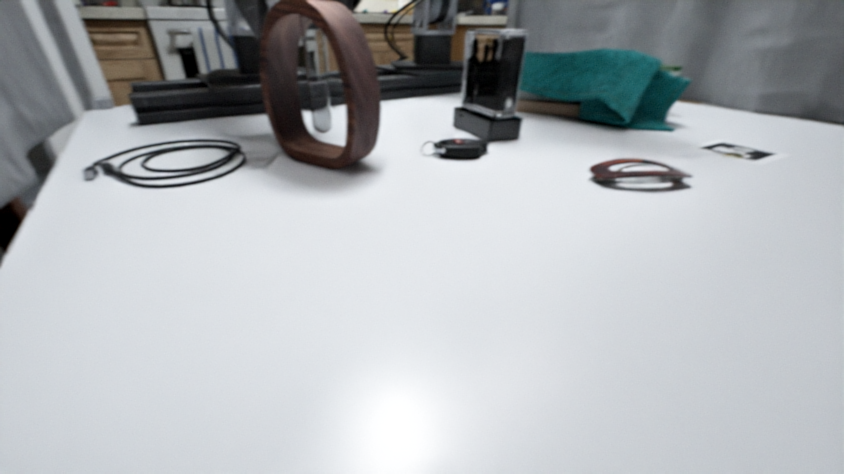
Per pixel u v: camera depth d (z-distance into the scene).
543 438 0.134
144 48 1.541
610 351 0.170
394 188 0.337
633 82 0.524
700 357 0.168
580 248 0.249
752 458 0.129
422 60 0.798
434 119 0.584
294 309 0.193
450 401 0.147
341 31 0.311
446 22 0.806
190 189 0.329
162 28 1.501
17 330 0.178
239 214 0.288
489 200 0.316
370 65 0.336
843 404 0.148
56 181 0.342
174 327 0.181
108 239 0.253
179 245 0.247
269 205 0.302
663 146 0.466
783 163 0.412
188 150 0.429
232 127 0.525
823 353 0.171
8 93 0.410
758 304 0.201
